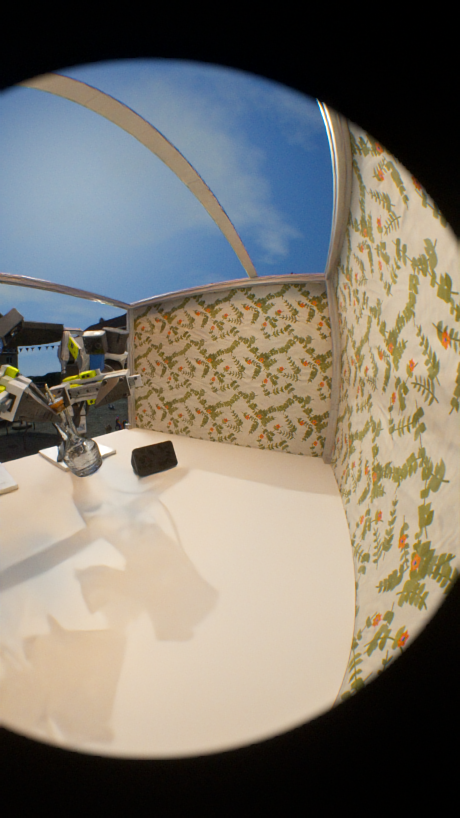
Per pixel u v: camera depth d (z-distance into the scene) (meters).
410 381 0.128
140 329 1.073
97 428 4.155
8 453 2.621
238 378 0.799
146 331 1.050
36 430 3.949
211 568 0.263
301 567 0.218
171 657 0.121
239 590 0.210
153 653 0.127
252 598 0.191
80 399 0.398
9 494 0.453
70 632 0.147
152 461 0.621
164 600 0.210
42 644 0.118
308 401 0.636
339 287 0.413
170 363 0.990
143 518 0.406
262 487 0.493
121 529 0.370
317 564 0.211
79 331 0.685
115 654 0.124
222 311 0.792
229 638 0.136
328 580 0.170
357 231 0.168
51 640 0.128
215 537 0.335
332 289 0.480
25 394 0.207
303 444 0.662
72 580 0.236
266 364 0.720
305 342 0.611
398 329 0.144
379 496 0.178
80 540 0.330
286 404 0.692
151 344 1.043
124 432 1.085
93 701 0.053
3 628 0.120
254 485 0.509
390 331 0.171
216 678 0.082
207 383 0.888
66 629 0.150
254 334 0.729
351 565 0.173
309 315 0.580
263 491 0.473
